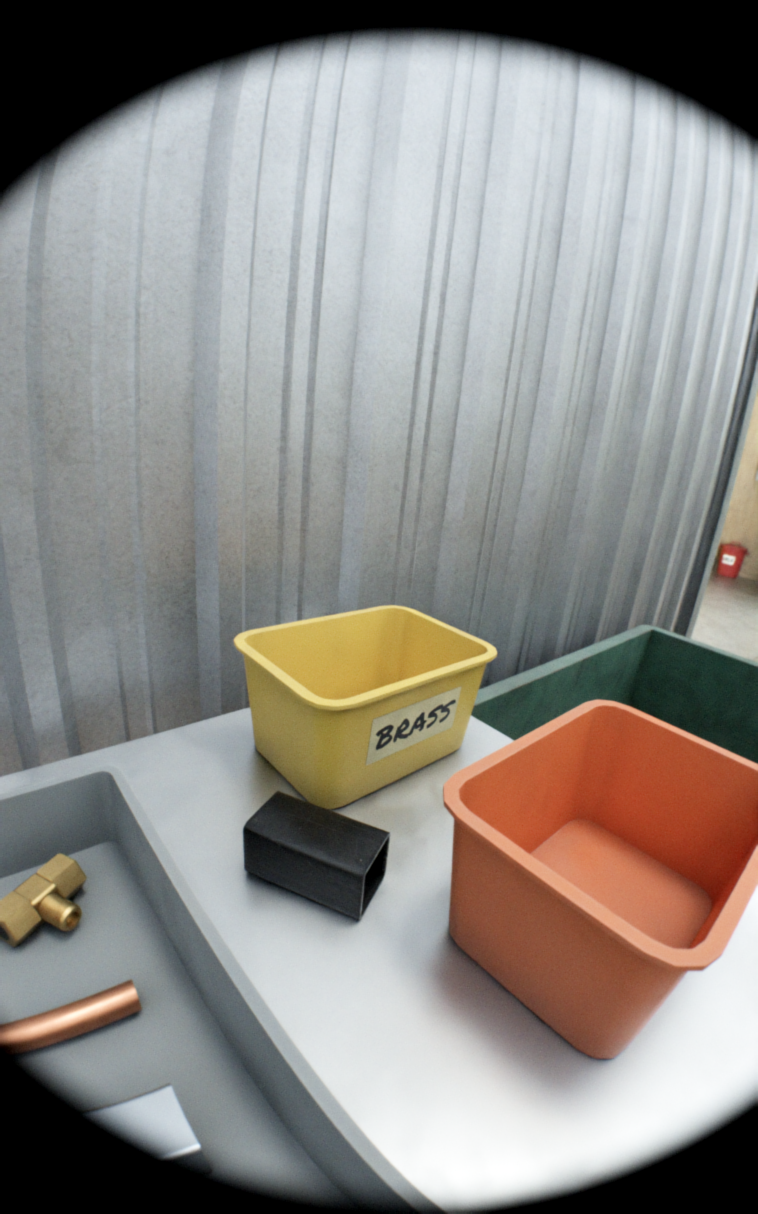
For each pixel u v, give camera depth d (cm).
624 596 150.7
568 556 117.1
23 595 45.5
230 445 55.0
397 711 47.3
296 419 62.0
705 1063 27.5
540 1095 25.9
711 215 114.7
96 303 43.5
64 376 44.0
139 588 55.5
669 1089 26.0
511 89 63.1
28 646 47.2
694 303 122.9
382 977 32.4
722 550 614.1
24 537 44.1
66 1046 24.3
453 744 57.2
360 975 32.4
